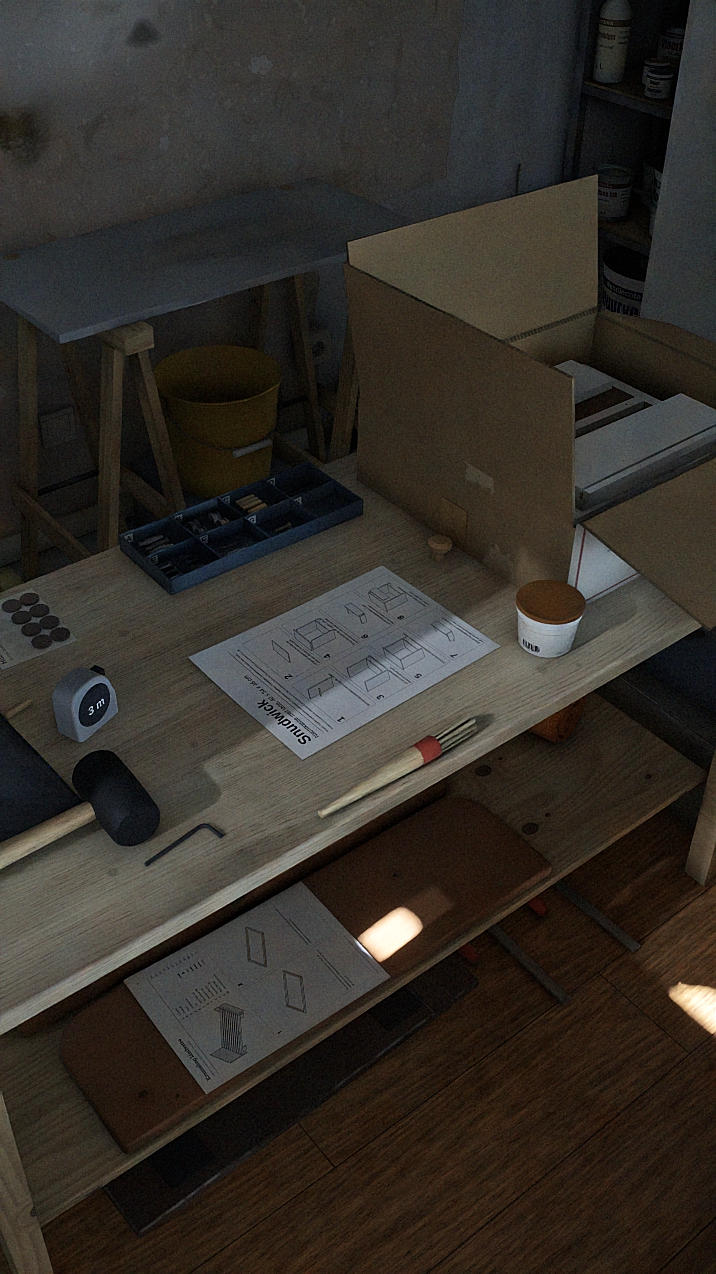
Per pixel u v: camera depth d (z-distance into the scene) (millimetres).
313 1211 1651
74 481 2693
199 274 2285
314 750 1294
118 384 2207
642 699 2179
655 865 2142
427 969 1720
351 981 1658
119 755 1285
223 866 1170
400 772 1253
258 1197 1666
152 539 1581
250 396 2711
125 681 1378
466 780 1991
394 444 1617
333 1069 1684
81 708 1270
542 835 1900
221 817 1220
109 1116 1498
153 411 2288
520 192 3258
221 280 2264
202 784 1255
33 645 1418
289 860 1190
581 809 1944
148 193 2564
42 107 2322
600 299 3709
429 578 1539
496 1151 1723
